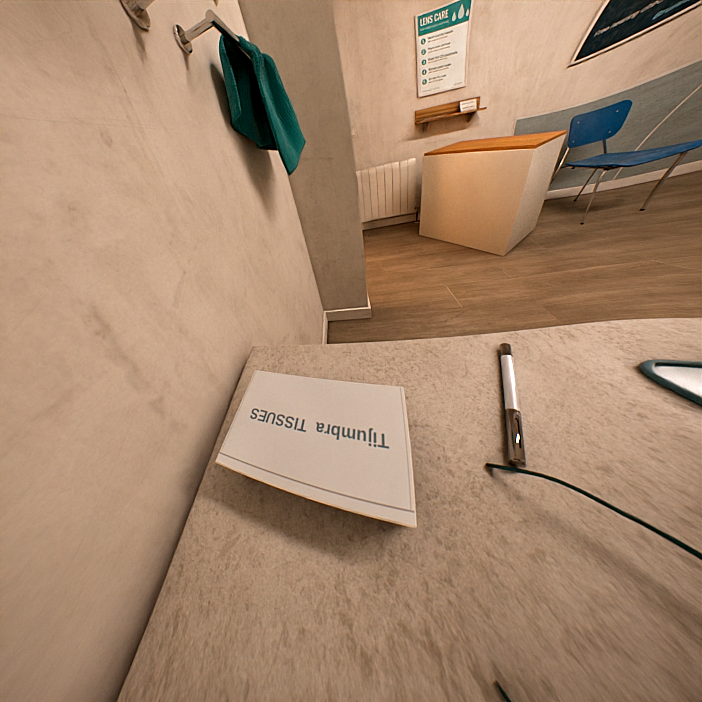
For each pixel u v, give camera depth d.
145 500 0.154
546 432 0.143
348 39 1.420
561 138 1.045
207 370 0.265
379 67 1.502
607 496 0.110
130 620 0.124
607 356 0.167
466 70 1.370
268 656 0.100
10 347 0.098
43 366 0.112
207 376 0.263
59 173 0.130
